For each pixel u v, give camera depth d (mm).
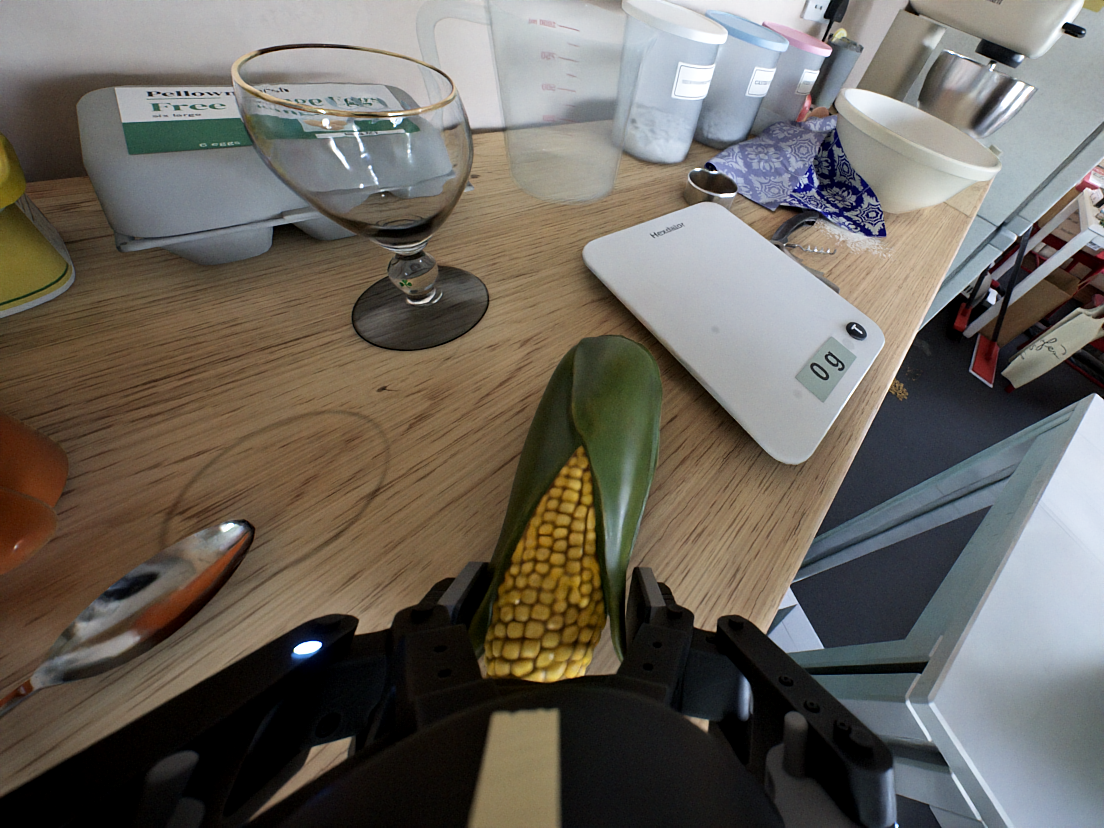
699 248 330
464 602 111
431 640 81
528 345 236
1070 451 291
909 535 508
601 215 352
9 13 196
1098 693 179
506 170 359
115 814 51
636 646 88
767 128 569
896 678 186
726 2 561
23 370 160
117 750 56
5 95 208
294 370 189
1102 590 217
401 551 154
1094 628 200
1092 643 195
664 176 440
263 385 181
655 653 87
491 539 165
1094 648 193
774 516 205
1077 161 969
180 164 178
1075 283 1880
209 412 168
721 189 444
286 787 111
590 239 323
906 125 618
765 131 565
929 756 170
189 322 191
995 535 250
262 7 253
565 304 267
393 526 158
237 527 140
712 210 382
